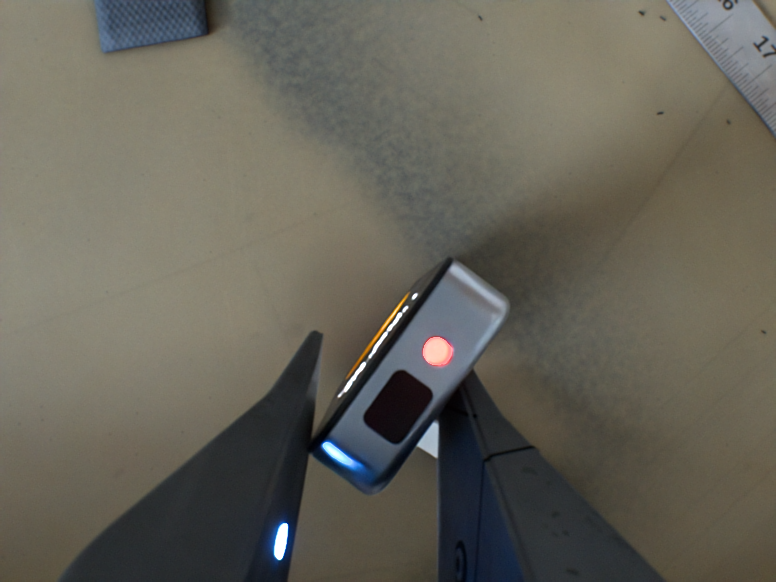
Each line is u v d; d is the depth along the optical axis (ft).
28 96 0.689
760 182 0.729
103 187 0.689
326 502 0.687
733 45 0.731
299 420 0.330
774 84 0.732
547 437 0.703
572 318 0.711
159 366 0.684
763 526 0.712
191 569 0.220
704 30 0.730
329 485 0.688
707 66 0.732
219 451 0.285
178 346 0.686
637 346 0.713
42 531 0.670
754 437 0.716
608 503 0.704
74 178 0.688
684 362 0.715
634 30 0.729
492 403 0.362
